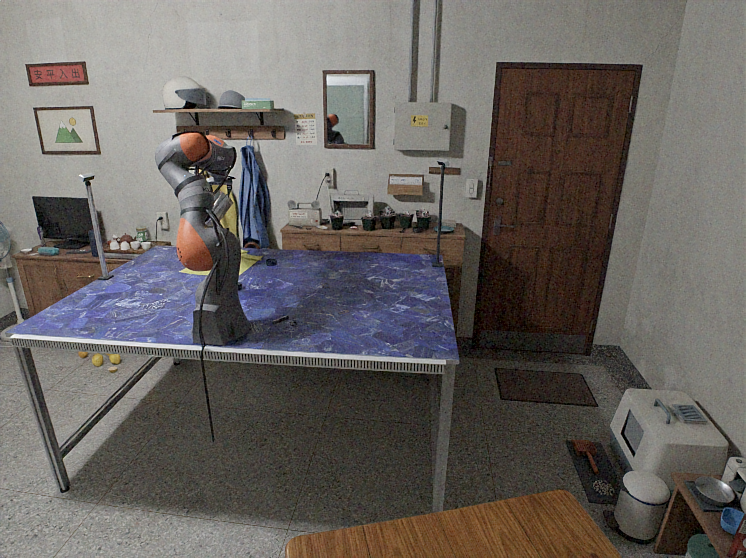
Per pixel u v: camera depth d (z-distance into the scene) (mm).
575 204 3192
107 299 2290
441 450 1935
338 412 2917
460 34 2923
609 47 2837
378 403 3006
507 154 3137
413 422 2827
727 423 2193
